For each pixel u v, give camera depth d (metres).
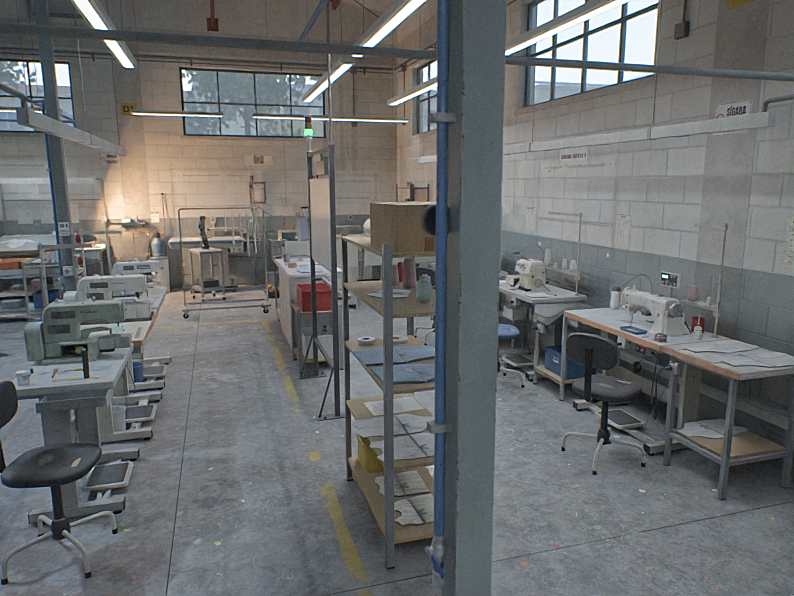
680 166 4.396
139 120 9.795
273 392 5.163
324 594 2.615
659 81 4.551
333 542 2.995
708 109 4.118
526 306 5.393
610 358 3.516
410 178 10.468
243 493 3.474
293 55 10.308
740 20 3.827
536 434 4.280
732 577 2.720
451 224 1.095
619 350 4.728
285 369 5.806
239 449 4.052
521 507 3.314
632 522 3.164
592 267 5.510
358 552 2.913
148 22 9.590
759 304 3.817
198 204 10.287
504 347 6.563
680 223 4.428
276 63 10.173
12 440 4.207
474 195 1.054
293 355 6.127
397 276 3.287
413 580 2.706
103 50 9.477
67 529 2.853
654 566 2.800
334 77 5.777
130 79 9.654
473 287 1.084
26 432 4.343
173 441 4.182
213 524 3.158
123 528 3.124
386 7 10.373
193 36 1.667
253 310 8.540
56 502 2.816
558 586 2.663
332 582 2.694
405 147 10.639
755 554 2.888
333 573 2.757
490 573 1.206
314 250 5.209
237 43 1.701
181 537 3.042
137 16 9.530
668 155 4.508
